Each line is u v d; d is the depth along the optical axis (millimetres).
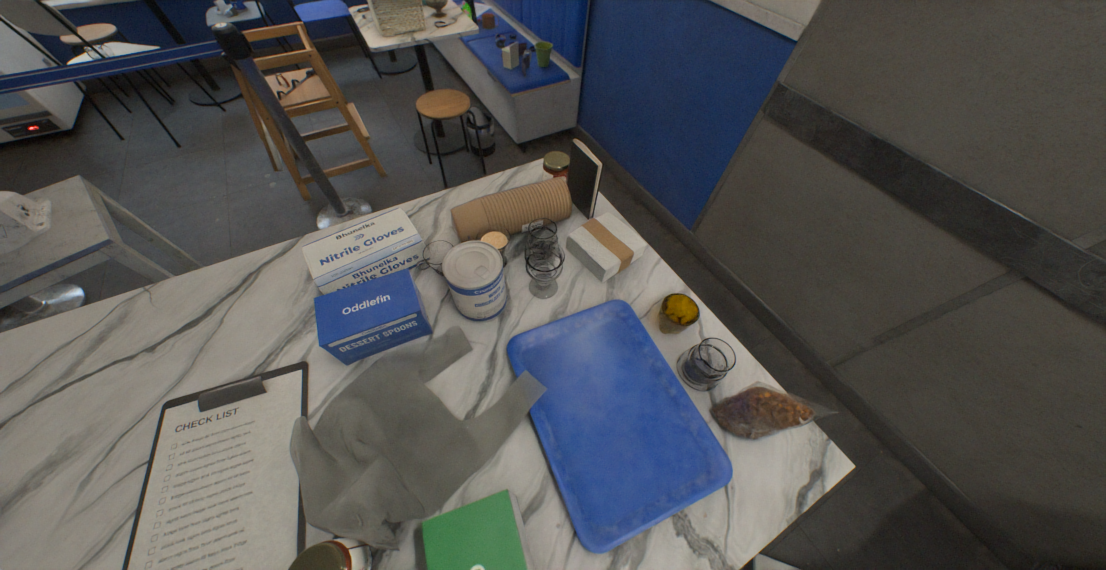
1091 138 743
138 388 573
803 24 1104
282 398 565
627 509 492
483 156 2389
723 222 1691
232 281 696
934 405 1204
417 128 2580
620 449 536
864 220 1169
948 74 882
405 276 603
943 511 1284
